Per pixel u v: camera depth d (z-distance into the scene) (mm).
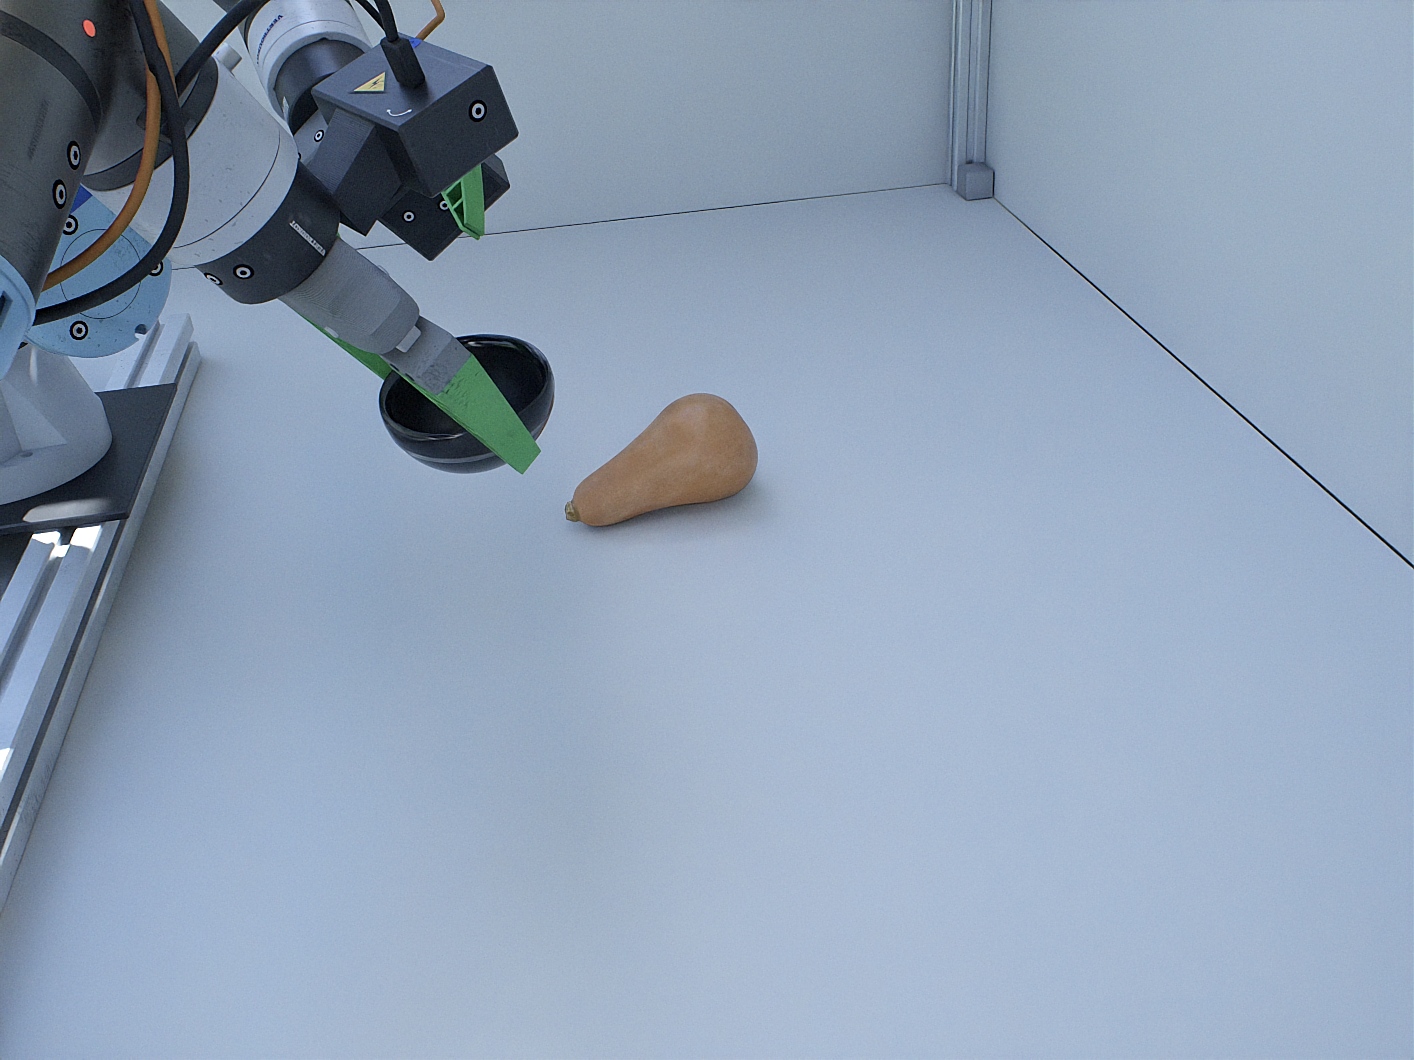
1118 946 554
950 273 1183
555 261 1267
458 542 852
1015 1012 530
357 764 678
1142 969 544
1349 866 583
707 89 1308
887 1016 532
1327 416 832
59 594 752
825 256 1236
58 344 707
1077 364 1015
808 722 685
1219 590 760
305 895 605
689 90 1306
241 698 730
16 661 712
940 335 1074
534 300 1188
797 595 781
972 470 890
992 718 679
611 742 681
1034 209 1247
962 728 674
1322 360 829
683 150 1333
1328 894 571
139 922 597
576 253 1281
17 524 809
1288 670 697
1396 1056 503
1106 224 1102
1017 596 767
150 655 769
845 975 550
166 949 583
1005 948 557
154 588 828
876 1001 538
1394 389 764
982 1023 527
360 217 539
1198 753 648
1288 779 630
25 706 667
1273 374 886
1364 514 808
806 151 1353
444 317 1167
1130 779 636
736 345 1081
